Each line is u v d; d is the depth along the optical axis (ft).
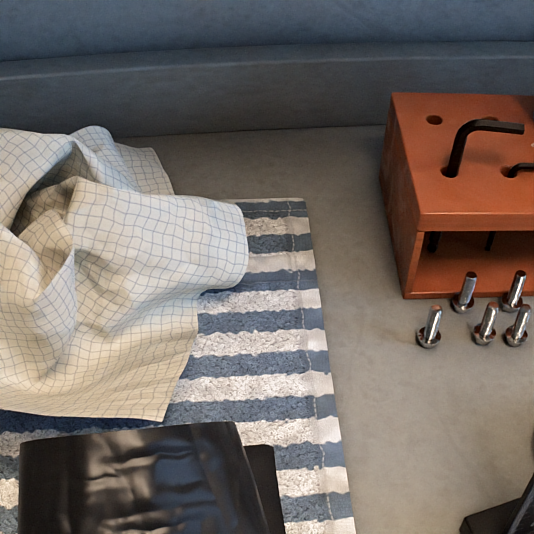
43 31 1.699
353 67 1.748
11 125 1.752
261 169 1.761
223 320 1.492
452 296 1.551
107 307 1.389
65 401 1.241
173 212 1.370
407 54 1.752
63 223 1.278
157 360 1.328
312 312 1.508
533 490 1.107
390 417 1.393
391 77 1.774
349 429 1.377
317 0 1.722
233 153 1.790
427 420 1.390
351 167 1.772
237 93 1.763
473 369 1.457
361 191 1.728
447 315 1.531
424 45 1.776
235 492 1.172
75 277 1.378
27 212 1.466
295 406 1.384
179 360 1.305
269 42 1.780
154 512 1.117
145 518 1.114
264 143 1.813
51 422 1.350
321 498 1.279
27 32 1.696
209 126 1.814
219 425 1.204
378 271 1.594
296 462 1.318
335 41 1.795
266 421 1.365
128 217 1.324
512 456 1.347
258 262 1.579
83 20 1.694
